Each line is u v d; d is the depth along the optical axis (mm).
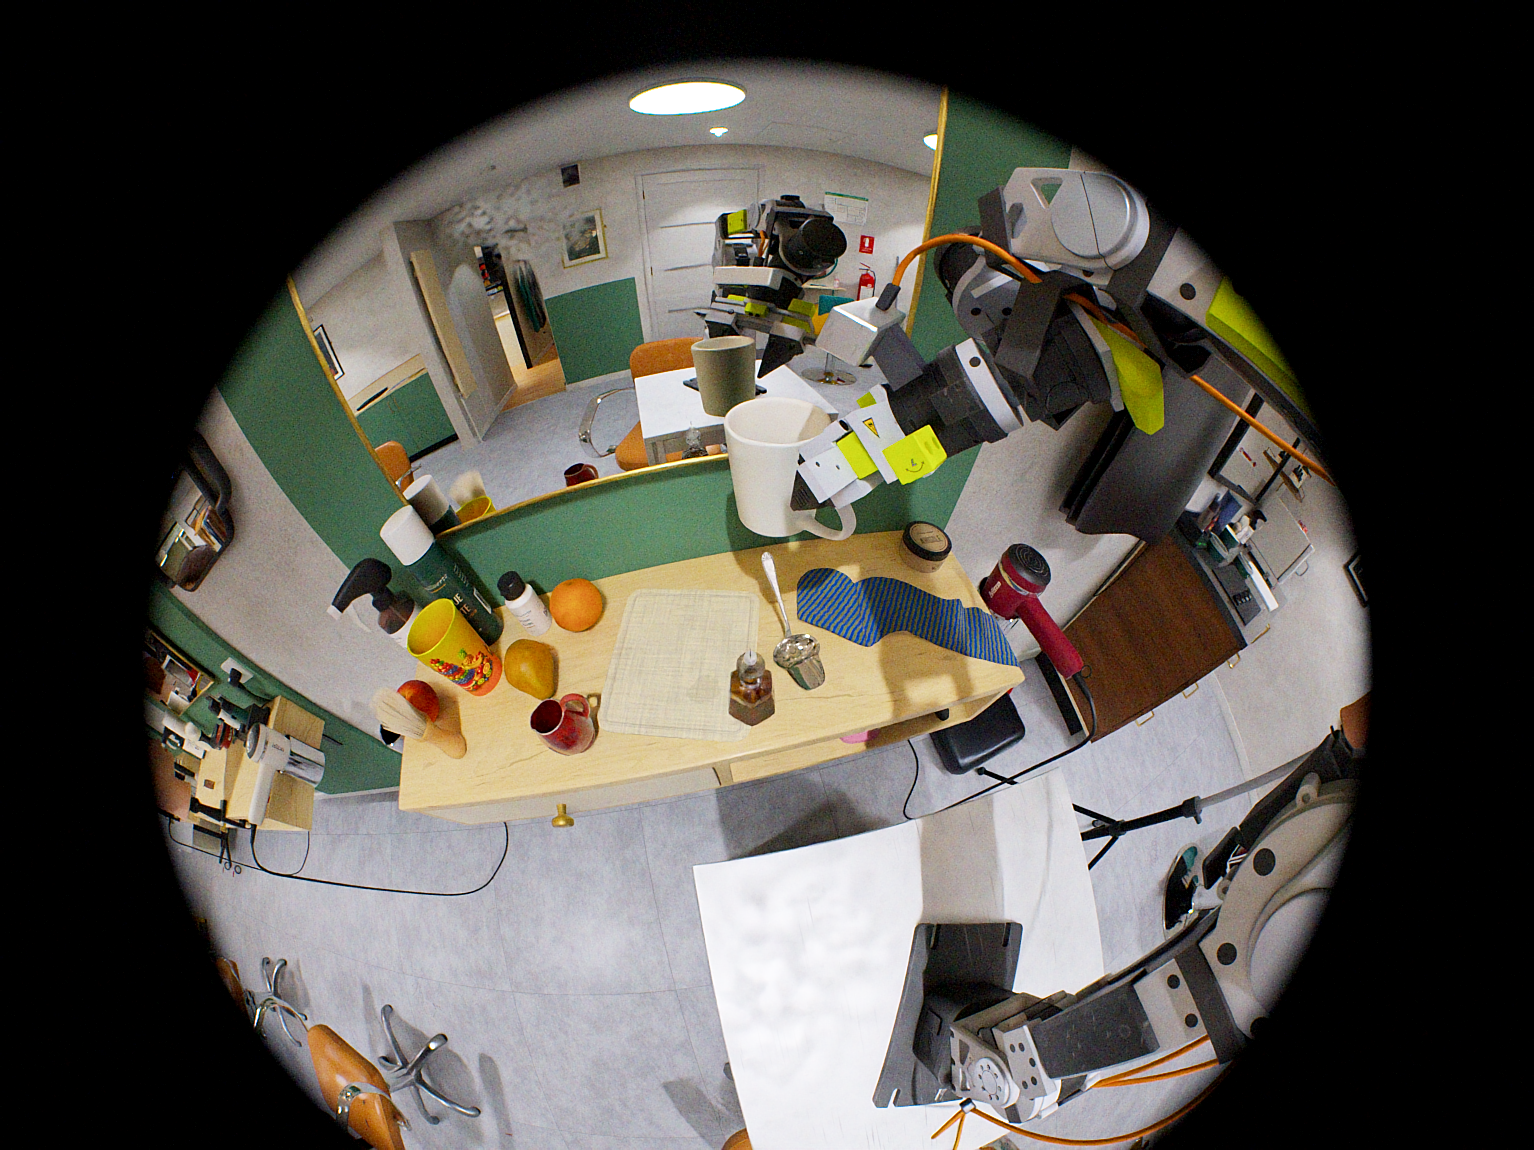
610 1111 631
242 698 351
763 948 293
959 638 469
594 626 483
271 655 353
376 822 1031
